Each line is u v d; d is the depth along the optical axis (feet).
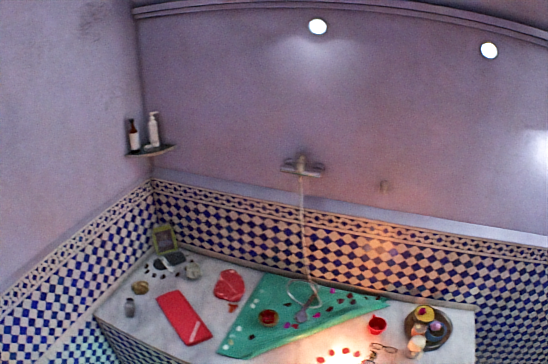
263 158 5.894
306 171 5.404
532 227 4.507
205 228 6.910
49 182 4.518
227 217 6.550
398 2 3.872
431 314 5.264
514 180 4.366
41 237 4.448
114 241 6.054
